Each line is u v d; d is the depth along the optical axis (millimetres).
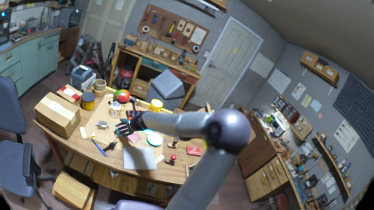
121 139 667
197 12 2160
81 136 538
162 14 2138
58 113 453
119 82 2270
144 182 962
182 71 2041
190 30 2290
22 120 389
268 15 1853
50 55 1392
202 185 216
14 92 306
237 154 234
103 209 727
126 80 2265
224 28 2293
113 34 2298
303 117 1506
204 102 3111
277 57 2576
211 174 214
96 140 575
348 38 481
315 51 1543
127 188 852
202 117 276
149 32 2291
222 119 228
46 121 410
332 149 855
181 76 2071
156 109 912
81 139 525
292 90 2018
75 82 716
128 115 821
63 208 472
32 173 334
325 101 1247
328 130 1048
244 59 2616
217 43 2440
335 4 370
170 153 744
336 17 476
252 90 2992
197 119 280
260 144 1734
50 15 1307
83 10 1928
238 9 2109
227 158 212
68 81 1784
